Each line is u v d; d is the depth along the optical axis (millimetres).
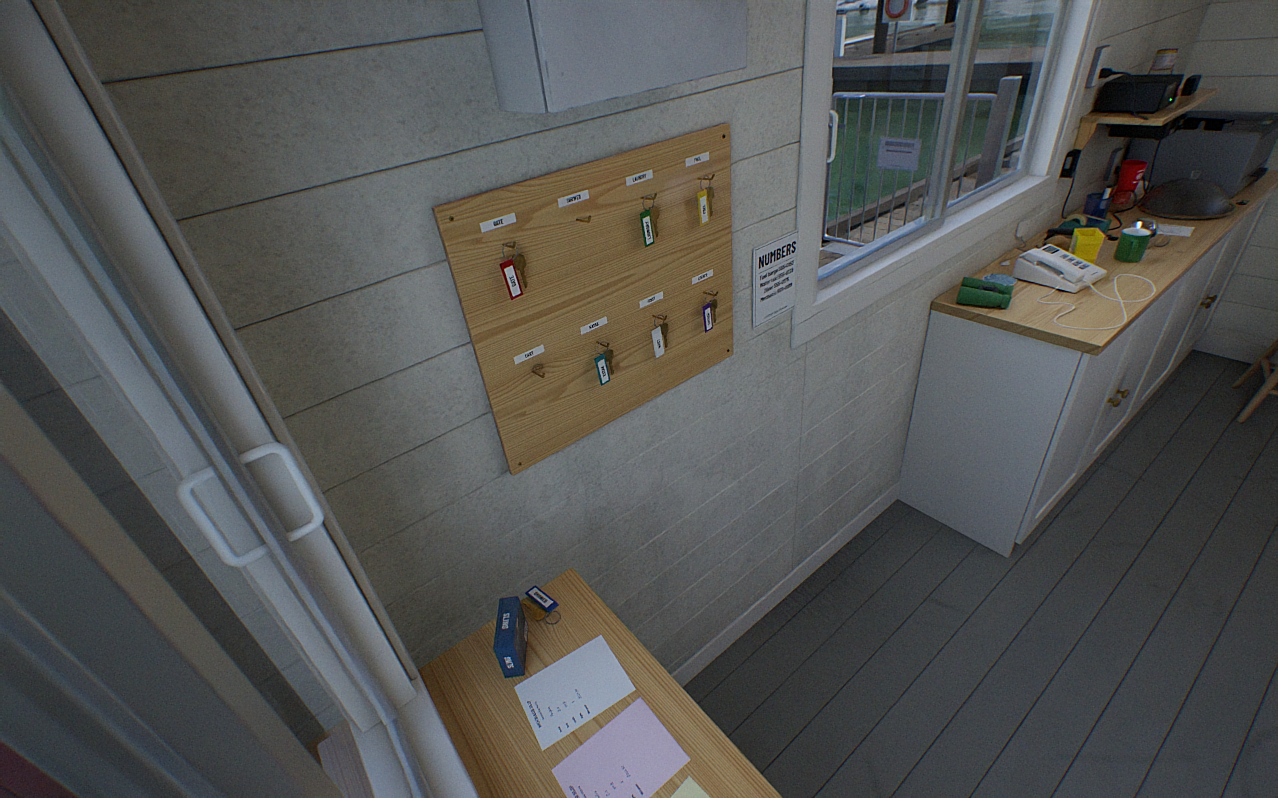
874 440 2078
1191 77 2153
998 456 1978
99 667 168
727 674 1880
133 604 167
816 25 1136
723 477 1564
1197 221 2189
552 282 980
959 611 1964
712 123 1085
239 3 626
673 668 1798
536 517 1193
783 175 1258
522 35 713
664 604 1624
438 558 1076
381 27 713
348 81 713
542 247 944
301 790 230
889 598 2037
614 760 746
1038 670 1770
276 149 694
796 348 1545
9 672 161
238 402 518
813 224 1368
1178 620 1846
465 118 813
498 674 866
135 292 427
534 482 1151
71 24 559
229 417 518
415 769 679
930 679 1788
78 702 175
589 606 947
